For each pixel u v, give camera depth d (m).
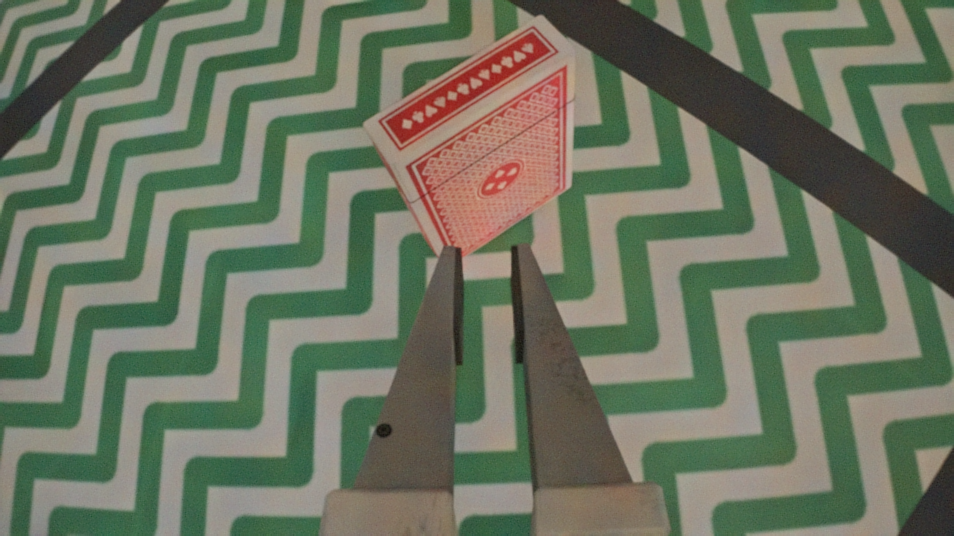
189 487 0.236
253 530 0.228
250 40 0.317
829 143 0.256
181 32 0.327
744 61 0.276
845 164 0.251
